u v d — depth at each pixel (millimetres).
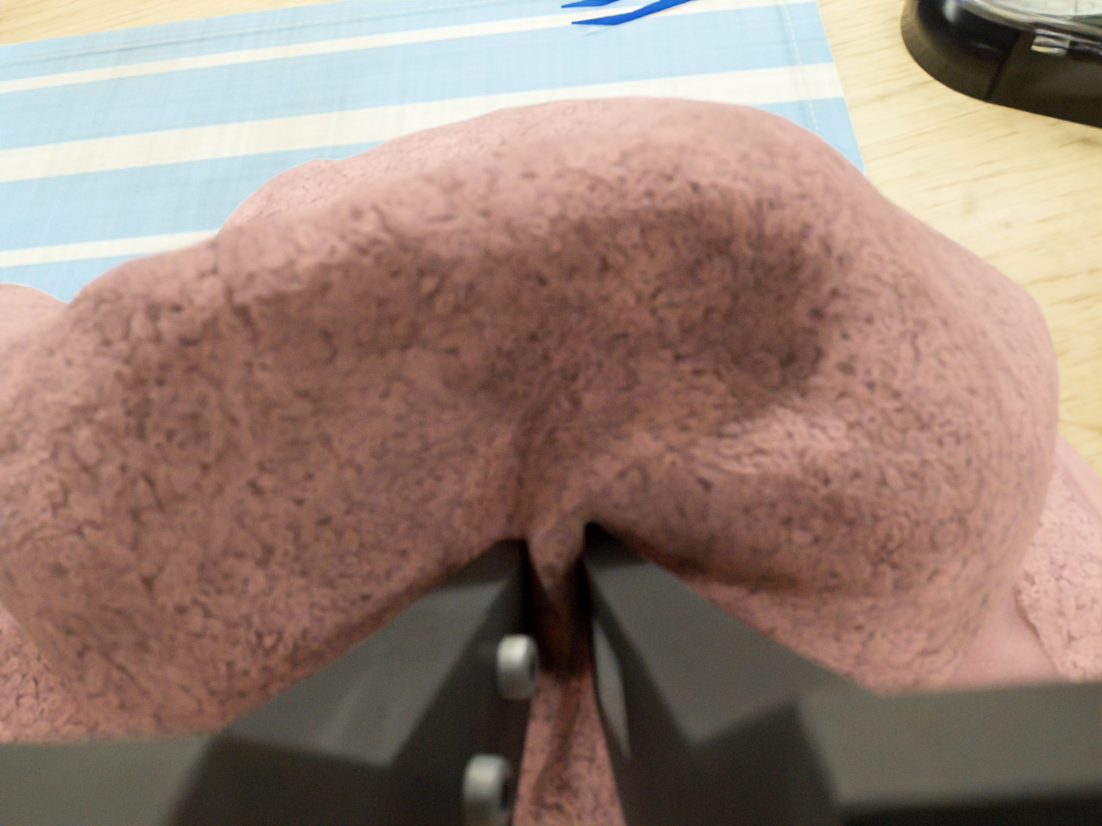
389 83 241
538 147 84
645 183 83
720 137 89
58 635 91
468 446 101
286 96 243
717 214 85
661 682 62
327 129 234
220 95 247
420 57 245
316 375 82
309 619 93
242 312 79
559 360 94
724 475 89
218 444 83
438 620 78
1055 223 197
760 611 106
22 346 93
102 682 92
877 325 90
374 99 238
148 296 80
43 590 88
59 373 84
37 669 143
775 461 89
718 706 58
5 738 138
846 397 90
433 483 100
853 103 223
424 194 80
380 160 169
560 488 92
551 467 94
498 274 81
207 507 85
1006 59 206
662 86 228
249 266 78
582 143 84
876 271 90
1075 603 137
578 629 100
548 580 93
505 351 87
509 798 74
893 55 230
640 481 90
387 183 82
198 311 79
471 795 70
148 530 84
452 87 237
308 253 78
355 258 78
